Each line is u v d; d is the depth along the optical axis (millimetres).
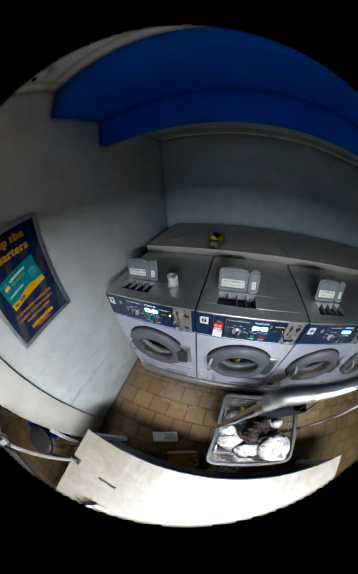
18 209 433
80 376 922
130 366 1674
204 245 1458
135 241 1604
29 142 300
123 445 735
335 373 875
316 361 761
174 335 1075
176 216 2193
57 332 774
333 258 1153
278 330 758
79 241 925
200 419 1158
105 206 1100
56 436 600
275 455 363
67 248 835
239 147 1420
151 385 1524
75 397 812
